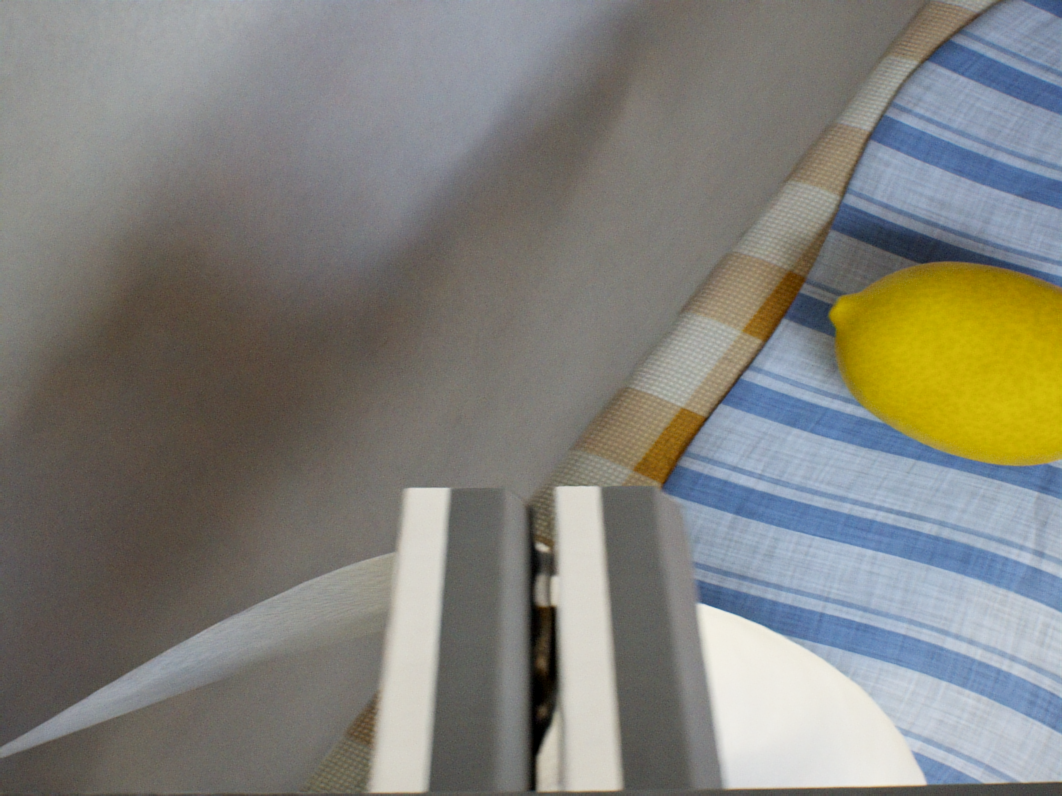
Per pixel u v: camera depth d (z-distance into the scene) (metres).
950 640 0.566
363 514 0.956
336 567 0.973
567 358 1.107
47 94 0.489
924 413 0.544
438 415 0.960
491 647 0.155
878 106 0.616
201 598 0.828
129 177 0.552
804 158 0.619
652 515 0.175
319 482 0.867
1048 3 0.622
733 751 0.254
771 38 1.053
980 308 0.538
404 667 0.152
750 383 0.590
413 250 0.786
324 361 0.778
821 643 0.567
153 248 0.592
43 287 0.549
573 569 0.166
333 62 0.617
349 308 0.766
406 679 0.151
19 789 0.781
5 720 0.723
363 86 0.648
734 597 0.572
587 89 0.845
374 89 0.657
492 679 0.150
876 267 0.599
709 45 0.961
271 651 0.350
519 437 1.126
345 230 0.713
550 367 1.087
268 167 0.625
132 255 0.583
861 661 0.566
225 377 0.702
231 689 0.948
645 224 1.070
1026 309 0.539
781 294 0.600
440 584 0.164
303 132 0.631
